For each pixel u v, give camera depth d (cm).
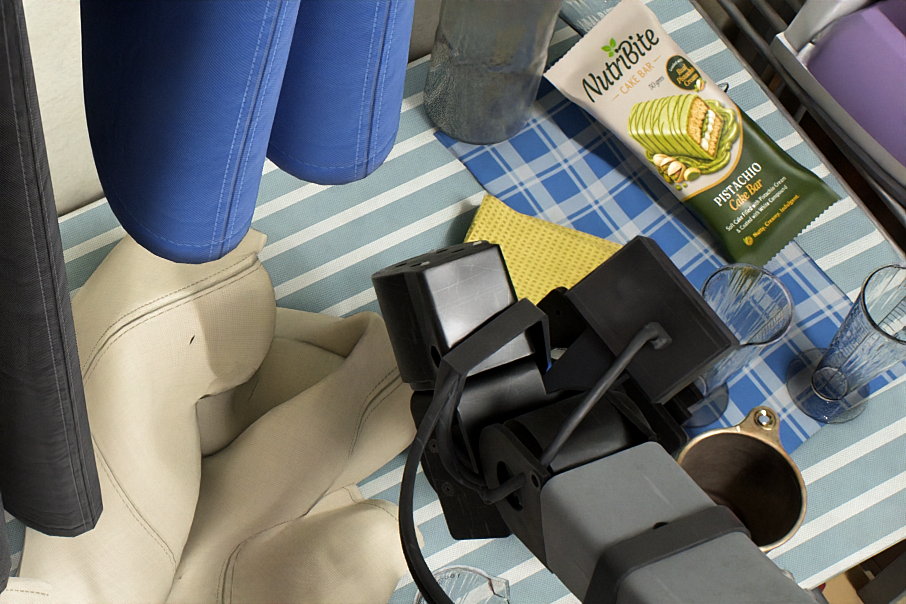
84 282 119.7
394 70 61.4
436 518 111.9
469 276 87.1
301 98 62.4
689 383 87.0
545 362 90.4
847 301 118.8
